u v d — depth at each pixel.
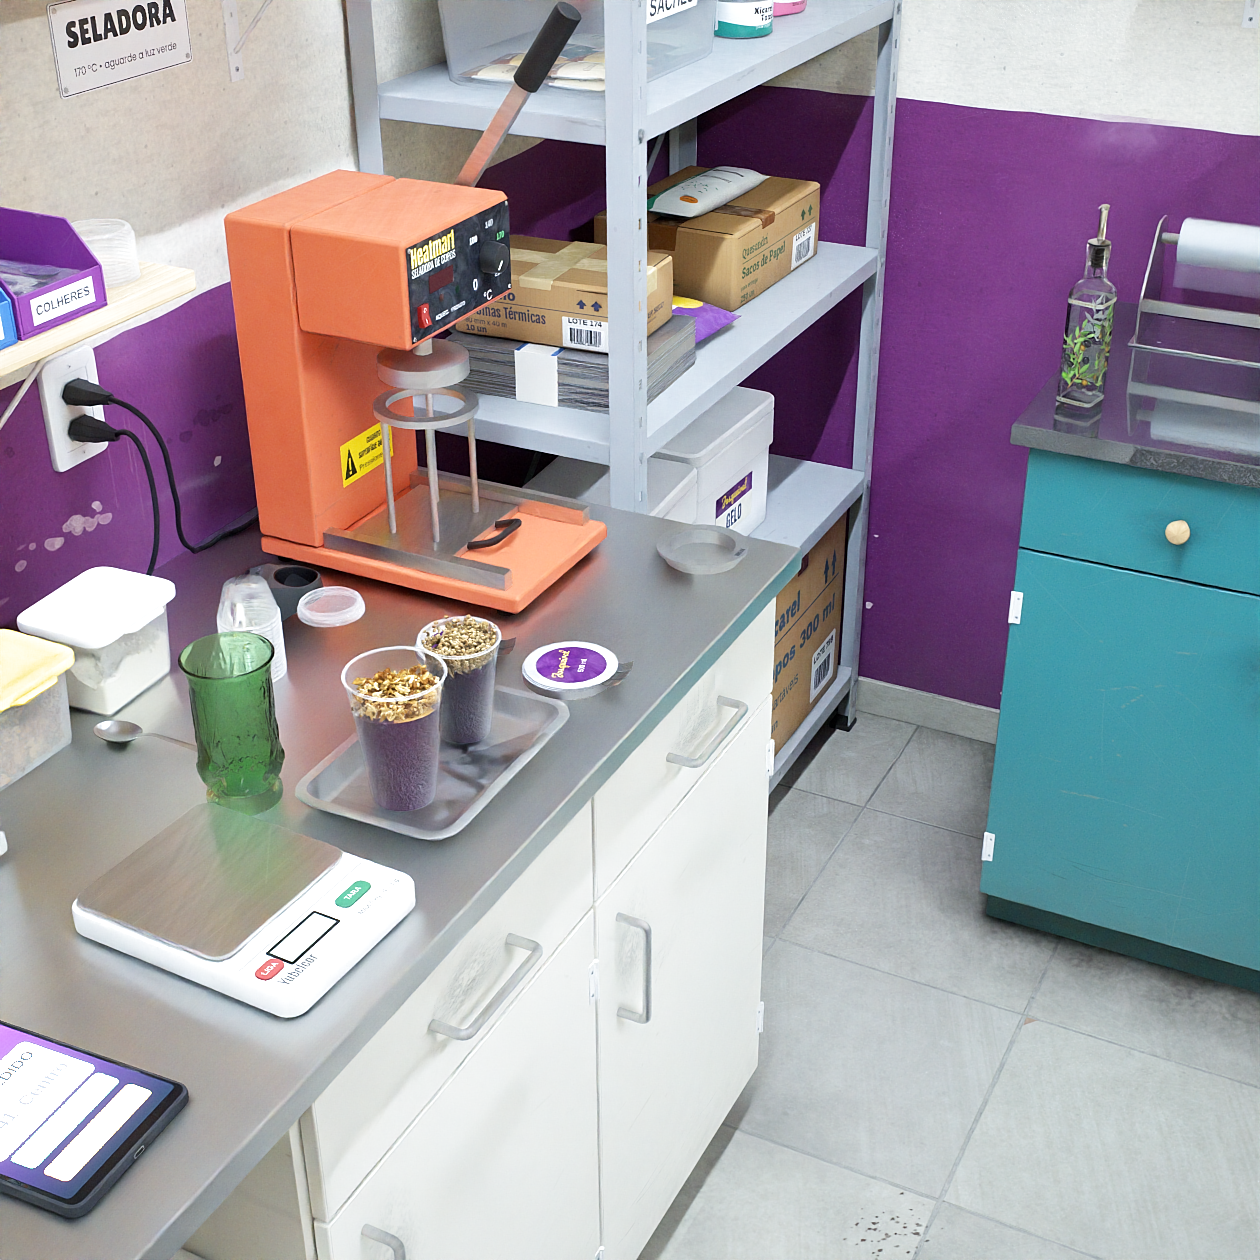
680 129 2.972
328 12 2.080
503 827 1.558
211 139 1.944
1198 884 2.559
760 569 1.989
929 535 3.154
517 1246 1.775
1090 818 2.593
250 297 1.851
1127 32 2.630
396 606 1.917
